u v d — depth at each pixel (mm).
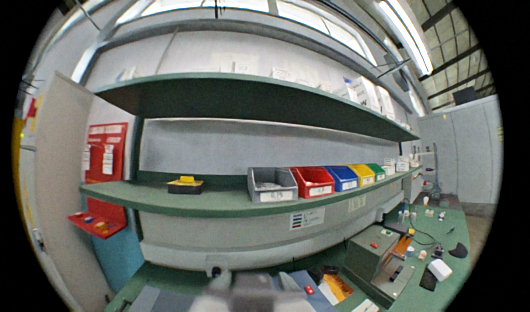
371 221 548
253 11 649
